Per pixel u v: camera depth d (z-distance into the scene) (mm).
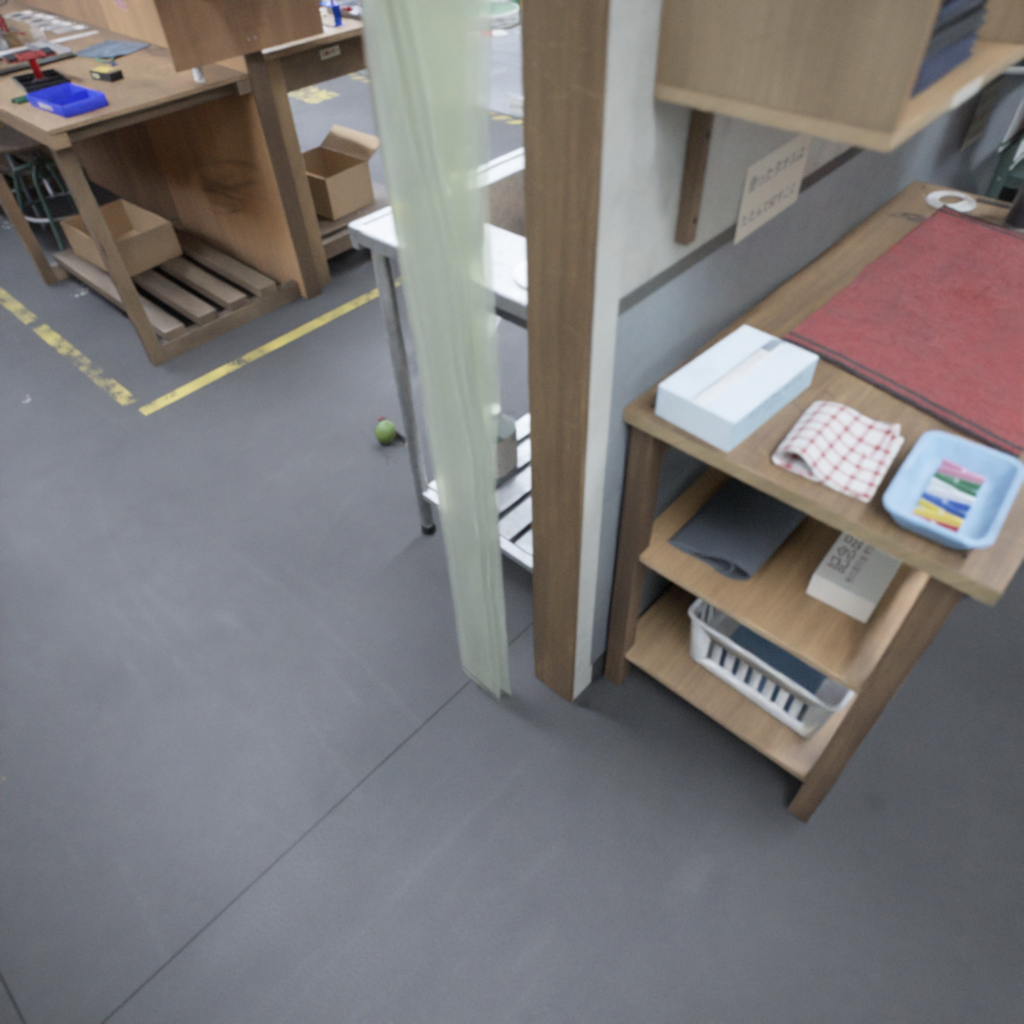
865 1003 1161
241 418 2266
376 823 1384
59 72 2231
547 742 1487
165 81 2184
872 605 1118
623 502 1194
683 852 1329
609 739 1487
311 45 2316
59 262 2866
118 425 2262
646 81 741
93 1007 1191
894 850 1320
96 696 1596
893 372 1082
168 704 1576
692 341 1126
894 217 1445
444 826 1376
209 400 2337
